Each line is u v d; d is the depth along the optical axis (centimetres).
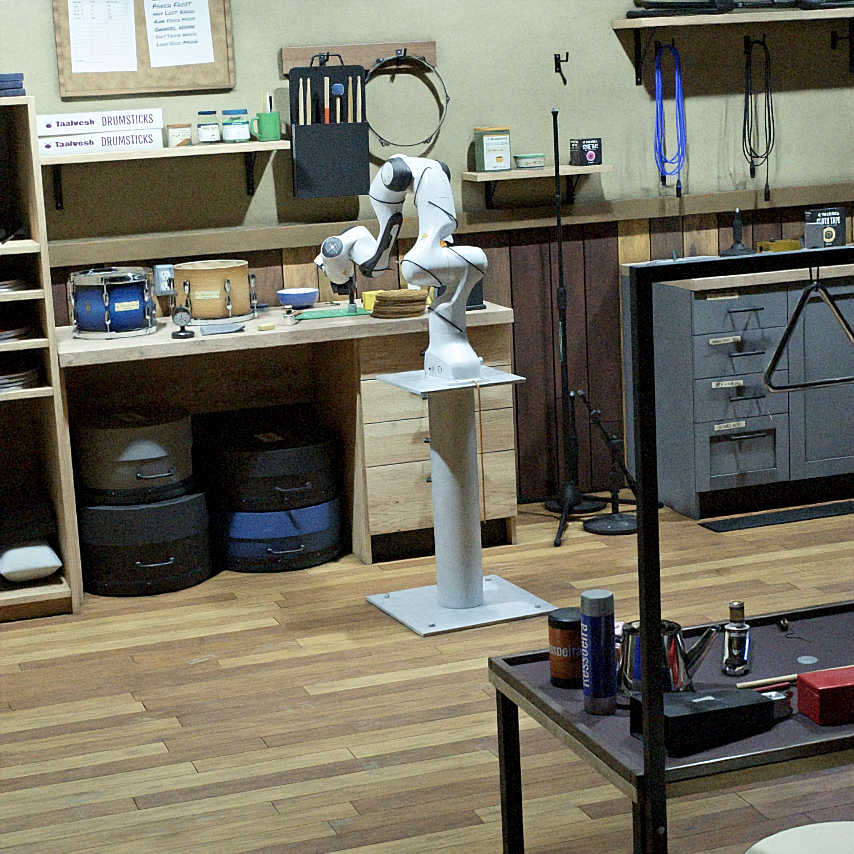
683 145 695.6
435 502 567.8
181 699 505.7
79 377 641.3
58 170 630.8
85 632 570.5
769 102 713.5
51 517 600.1
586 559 623.3
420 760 453.3
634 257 705.6
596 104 690.7
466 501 564.7
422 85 668.0
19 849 413.2
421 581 607.2
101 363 583.7
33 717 497.5
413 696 498.8
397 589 599.5
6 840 418.4
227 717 490.0
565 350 663.0
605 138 694.1
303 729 478.3
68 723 491.5
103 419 616.2
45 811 433.7
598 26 685.9
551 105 685.1
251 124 637.0
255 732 477.9
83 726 488.7
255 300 633.1
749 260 214.8
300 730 477.7
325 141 648.9
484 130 663.7
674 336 666.6
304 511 624.7
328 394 652.7
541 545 643.7
